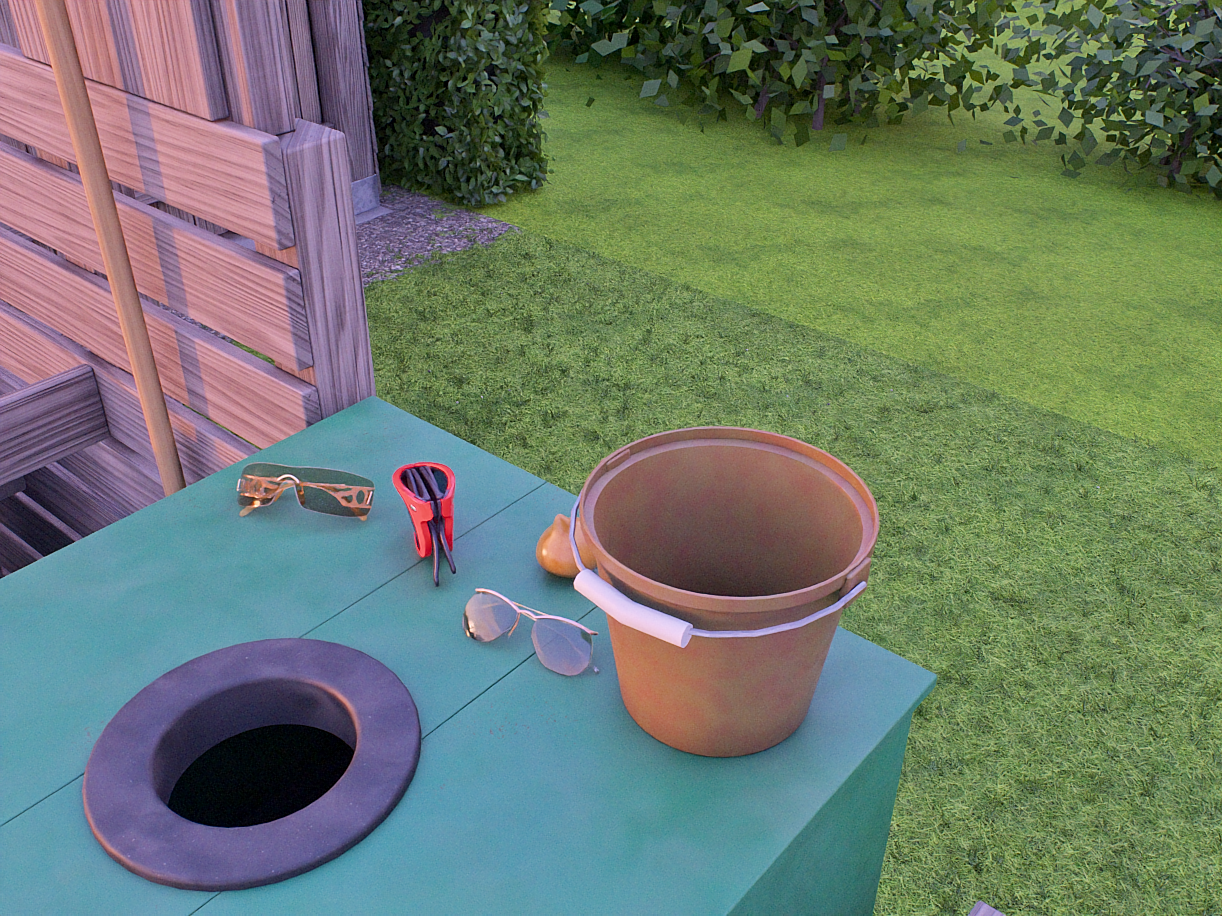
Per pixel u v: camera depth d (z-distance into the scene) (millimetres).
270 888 796
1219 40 4907
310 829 825
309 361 1295
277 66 1179
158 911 781
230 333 1350
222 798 1350
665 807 855
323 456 1238
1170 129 4938
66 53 1231
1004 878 2040
